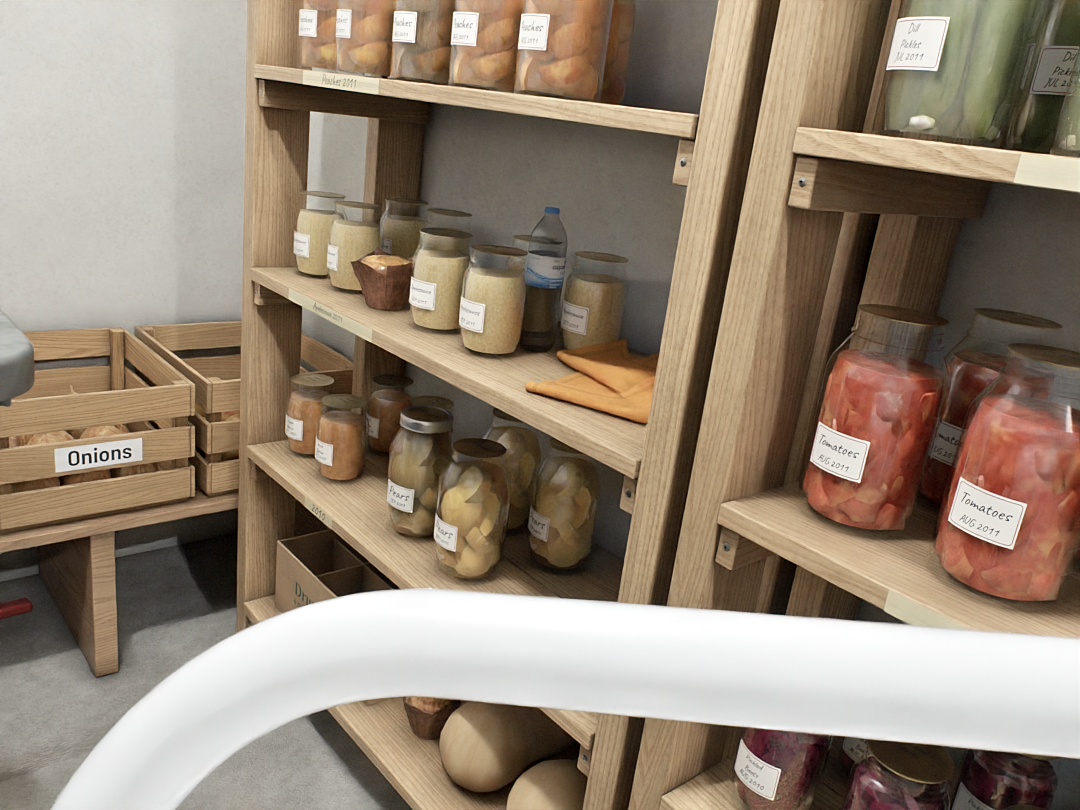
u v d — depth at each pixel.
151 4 1.649
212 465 1.577
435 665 0.176
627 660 0.171
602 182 1.227
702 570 0.769
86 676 1.559
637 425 0.904
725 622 0.175
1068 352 0.631
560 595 1.158
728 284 0.714
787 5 0.646
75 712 1.471
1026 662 0.164
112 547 1.501
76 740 1.412
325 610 0.185
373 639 0.179
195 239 1.836
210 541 2.058
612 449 0.831
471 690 0.177
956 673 0.163
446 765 1.207
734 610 0.815
